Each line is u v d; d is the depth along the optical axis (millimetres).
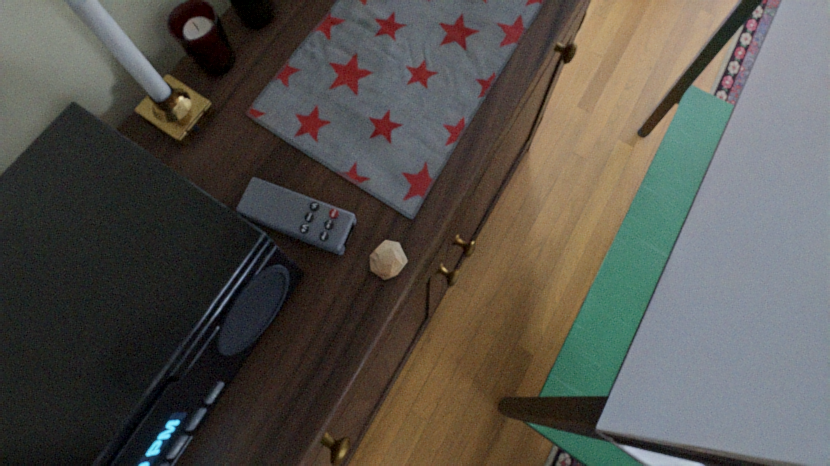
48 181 365
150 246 347
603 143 1412
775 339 254
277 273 403
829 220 265
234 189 507
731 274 340
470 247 763
